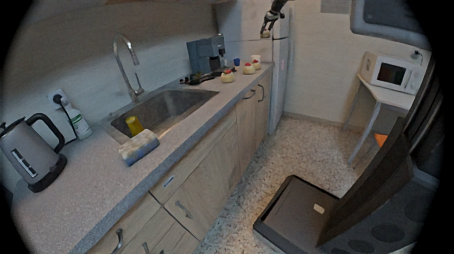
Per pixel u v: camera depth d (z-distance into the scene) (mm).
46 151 314
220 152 702
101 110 653
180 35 962
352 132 1502
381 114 1221
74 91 516
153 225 409
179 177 478
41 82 380
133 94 696
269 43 1085
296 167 1275
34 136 281
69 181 313
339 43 1155
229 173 876
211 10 1148
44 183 286
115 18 570
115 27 588
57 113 467
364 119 1384
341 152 1301
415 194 166
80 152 428
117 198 266
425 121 176
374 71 847
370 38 939
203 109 548
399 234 209
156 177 341
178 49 986
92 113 615
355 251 363
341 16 996
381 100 726
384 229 248
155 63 864
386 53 906
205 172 622
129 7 605
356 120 1455
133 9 628
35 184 270
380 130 1306
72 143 493
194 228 654
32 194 267
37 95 376
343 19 1001
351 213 406
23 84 315
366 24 114
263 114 1264
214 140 625
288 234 634
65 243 173
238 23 1113
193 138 436
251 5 967
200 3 1006
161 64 904
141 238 371
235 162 921
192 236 655
